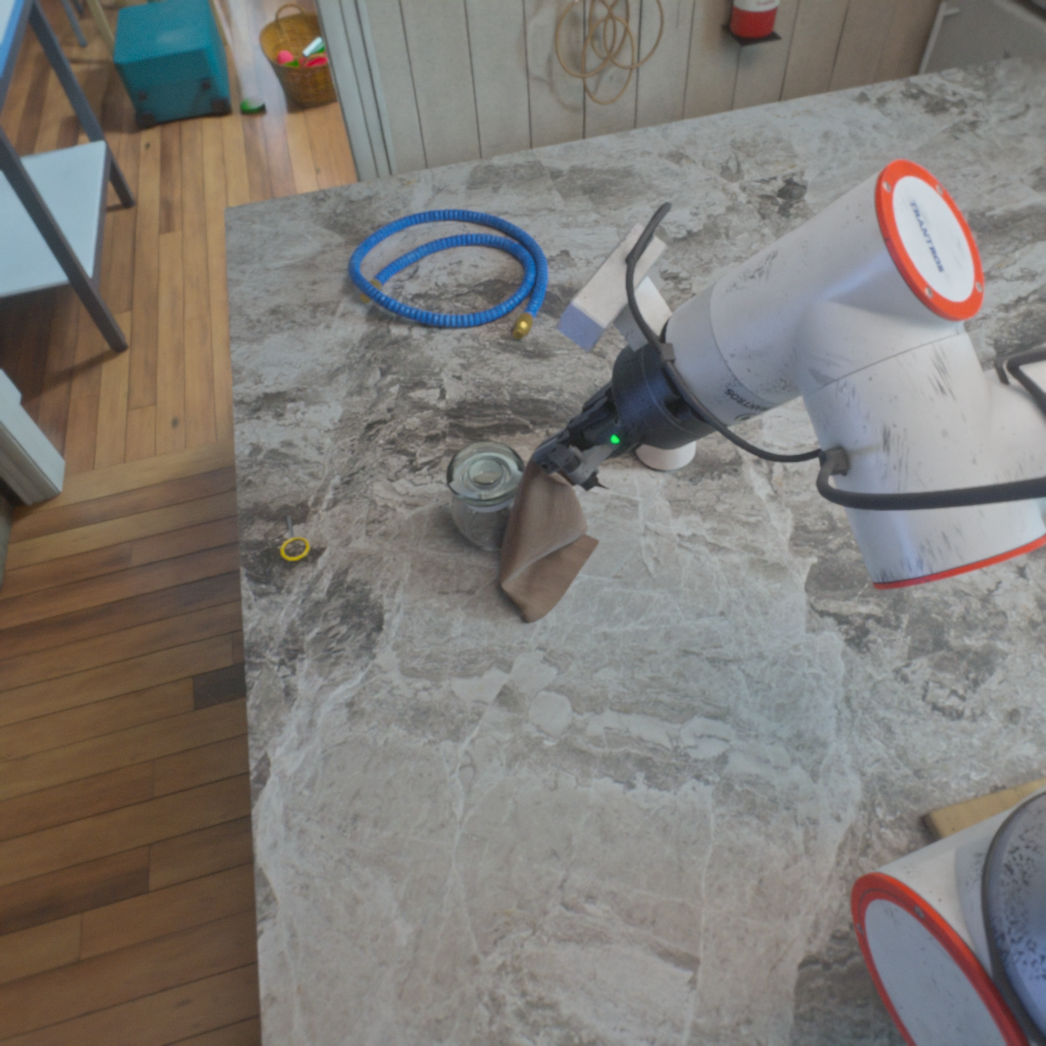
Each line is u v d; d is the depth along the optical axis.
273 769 0.599
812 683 0.615
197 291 2.446
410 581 0.693
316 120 3.060
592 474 0.512
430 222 1.024
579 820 0.563
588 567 0.691
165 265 2.539
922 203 0.363
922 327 0.356
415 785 0.585
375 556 0.712
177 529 1.887
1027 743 0.578
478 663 0.642
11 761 1.559
